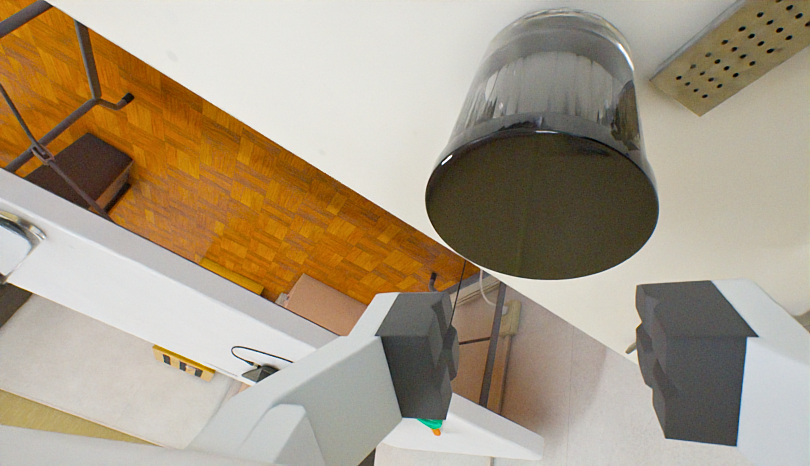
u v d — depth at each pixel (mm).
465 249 175
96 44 1307
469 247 173
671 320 53
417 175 280
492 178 137
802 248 231
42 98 1653
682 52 160
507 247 165
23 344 2378
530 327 1257
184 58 258
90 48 1126
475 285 1717
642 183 120
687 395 53
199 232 2249
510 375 1229
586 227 142
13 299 2312
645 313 61
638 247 142
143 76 1360
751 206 219
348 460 63
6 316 2336
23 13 878
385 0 190
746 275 261
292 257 2139
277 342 768
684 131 197
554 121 118
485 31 187
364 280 2096
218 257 2460
